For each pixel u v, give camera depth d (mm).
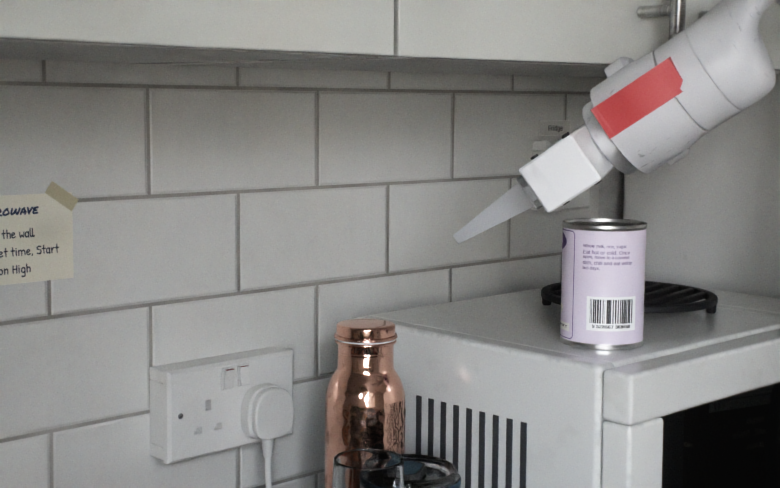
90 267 1086
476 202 1421
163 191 1130
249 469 1227
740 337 1166
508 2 945
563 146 846
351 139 1281
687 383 1050
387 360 1127
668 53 852
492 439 1104
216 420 1152
